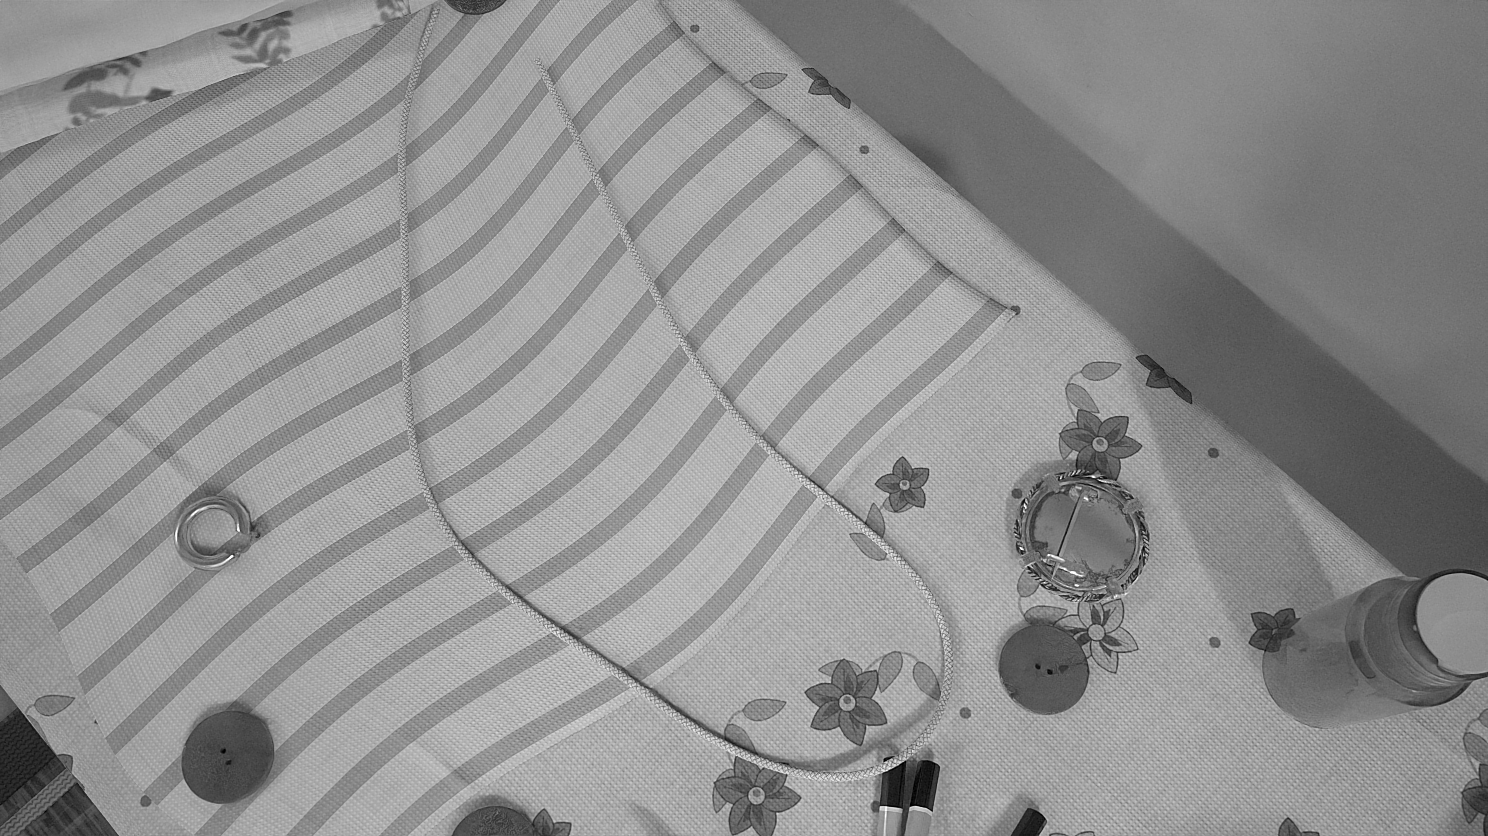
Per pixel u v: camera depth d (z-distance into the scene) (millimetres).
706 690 429
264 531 448
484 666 432
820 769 420
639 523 445
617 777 421
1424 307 471
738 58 501
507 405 459
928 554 440
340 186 488
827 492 446
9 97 491
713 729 425
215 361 468
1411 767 415
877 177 484
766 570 439
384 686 431
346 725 427
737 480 449
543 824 417
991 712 424
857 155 487
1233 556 437
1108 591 432
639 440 454
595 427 456
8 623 442
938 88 622
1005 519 443
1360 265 481
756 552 441
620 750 423
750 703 427
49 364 469
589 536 444
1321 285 507
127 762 425
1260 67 447
